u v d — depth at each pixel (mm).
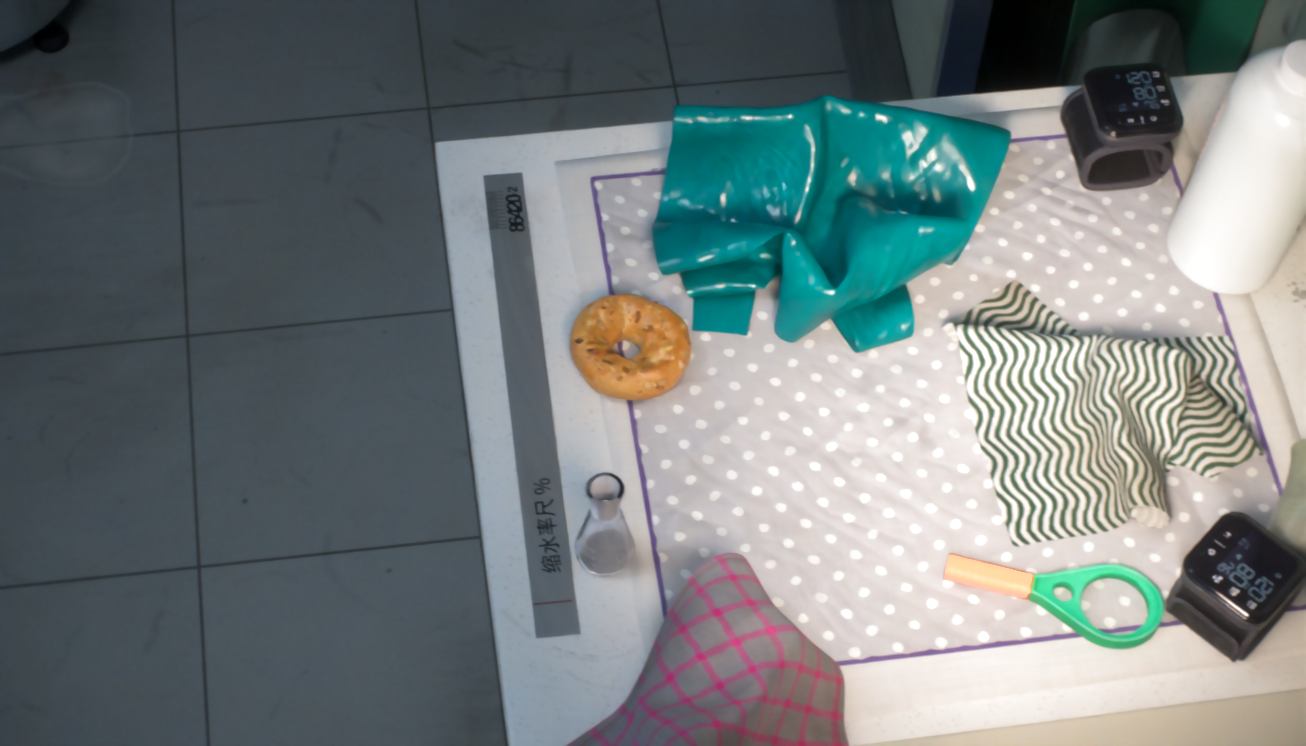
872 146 1869
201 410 2709
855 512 1729
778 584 1694
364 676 2534
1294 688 1667
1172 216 1892
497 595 1684
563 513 1721
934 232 1779
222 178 2894
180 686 2518
